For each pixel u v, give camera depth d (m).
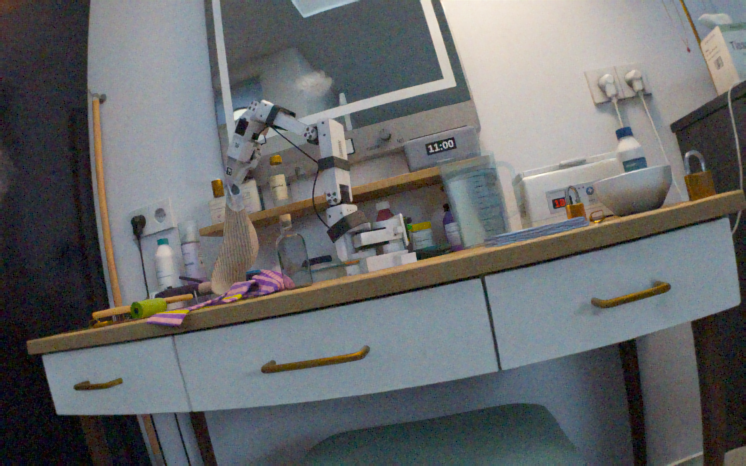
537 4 0.863
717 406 0.425
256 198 0.896
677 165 0.804
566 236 0.424
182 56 1.038
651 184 0.459
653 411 0.810
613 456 0.826
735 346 0.673
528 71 0.870
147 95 1.059
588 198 0.662
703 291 0.402
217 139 1.012
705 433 0.438
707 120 0.651
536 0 0.863
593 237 0.419
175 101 1.039
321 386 0.487
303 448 0.967
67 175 0.984
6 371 0.683
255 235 0.786
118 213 1.074
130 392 0.544
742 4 0.744
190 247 0.932
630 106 0.825
